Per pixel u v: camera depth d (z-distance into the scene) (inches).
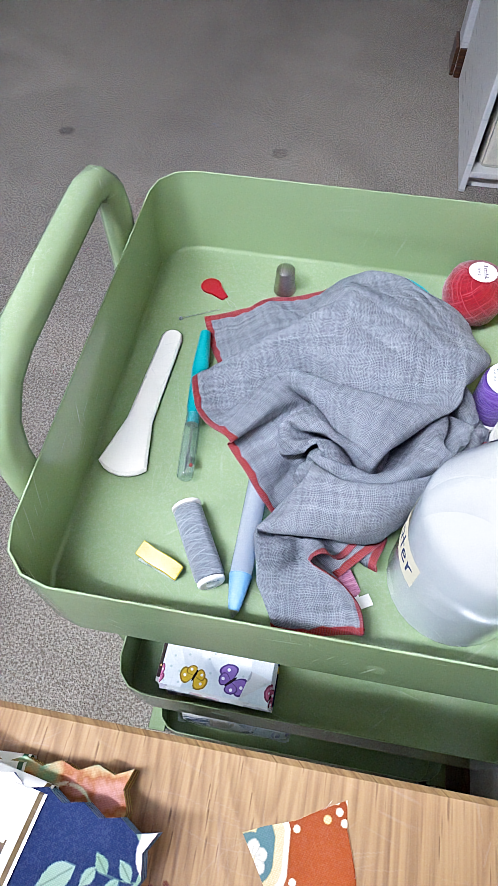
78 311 56.69
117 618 12.75
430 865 10.08
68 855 9.14
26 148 69.58
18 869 9.06
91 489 16.01
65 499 15.01
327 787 10.66
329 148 69.41
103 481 16.14
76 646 41.09
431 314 16.36
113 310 16.33
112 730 11.14
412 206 17.97
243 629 11.65
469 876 10.00
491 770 31.16
